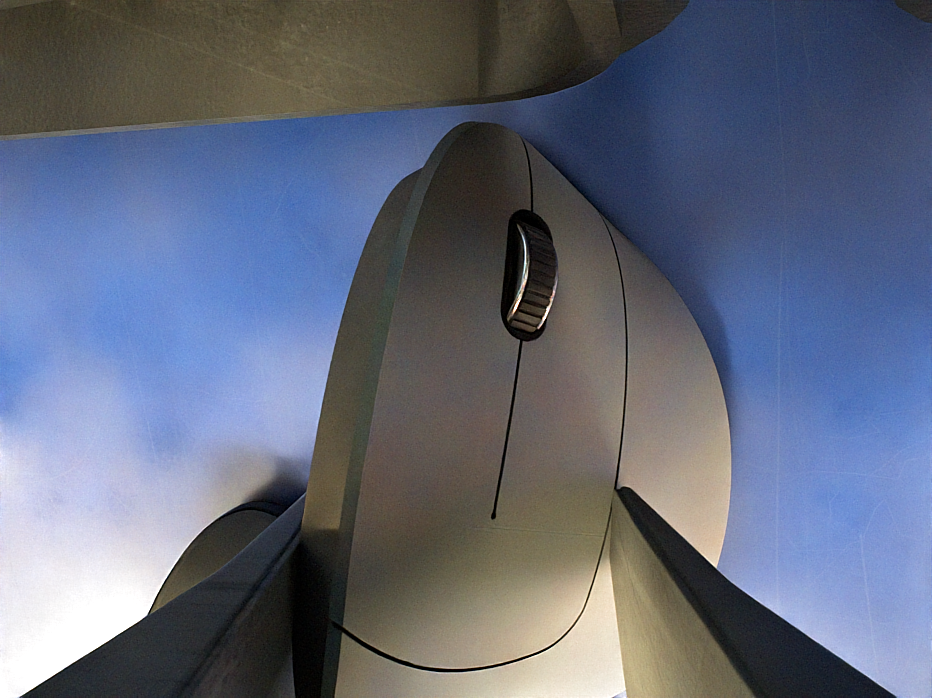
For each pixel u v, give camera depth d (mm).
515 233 86
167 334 162
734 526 119
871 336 106
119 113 125
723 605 62
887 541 110
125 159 158
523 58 94
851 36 101
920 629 110
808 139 105
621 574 87
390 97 104
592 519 92
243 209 148
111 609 185
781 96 106
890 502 109
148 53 120
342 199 138
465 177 83
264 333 151
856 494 110
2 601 203
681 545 75
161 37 119
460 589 77
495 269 83
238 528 146
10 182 174
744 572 119
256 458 157
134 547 177
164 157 154
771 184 108
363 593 67
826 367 109
